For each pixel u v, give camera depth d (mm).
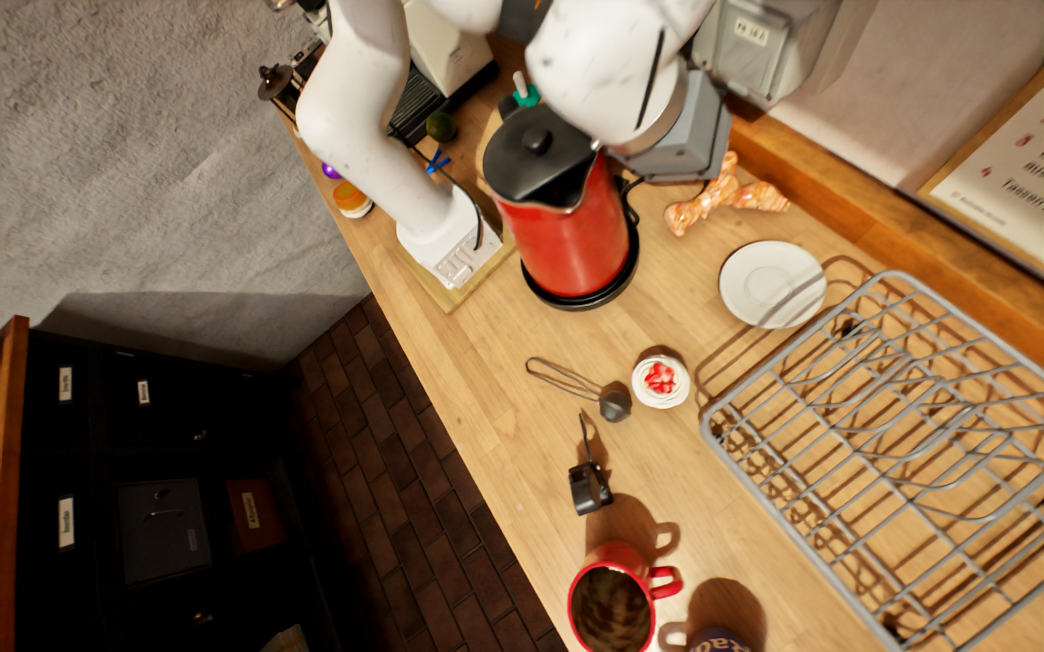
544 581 414
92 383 1050
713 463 400
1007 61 249
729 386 418
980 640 280
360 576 1422
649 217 515
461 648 1234
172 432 1154
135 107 879
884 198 378
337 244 1542
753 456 390
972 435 339
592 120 228
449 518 1388
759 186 443
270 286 1516
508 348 519
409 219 469
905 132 337
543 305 523
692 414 421
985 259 334
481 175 637
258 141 1112
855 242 418
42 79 742
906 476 345
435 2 183
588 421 454
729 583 362
